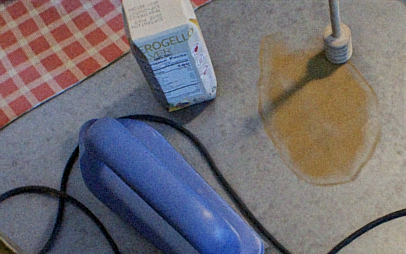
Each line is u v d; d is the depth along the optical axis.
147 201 0.521
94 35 0.658
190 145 0.617
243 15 0.647
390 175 0.590
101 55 0.650
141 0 0.543
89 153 0.586
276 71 0.626
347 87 0.614
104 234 0.600
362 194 0.588
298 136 0.607
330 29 0.602
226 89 0.628
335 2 0.557
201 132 0.620
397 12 0.630
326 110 0.611
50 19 0.668
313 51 0.627
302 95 0.617
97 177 0.579
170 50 0.547
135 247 0.598
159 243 0.558
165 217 0.516
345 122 0.606
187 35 0.539
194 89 0.598
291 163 0.602
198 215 0.509
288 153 0.604
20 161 0.632
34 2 0.676
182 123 0.624
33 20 0.670
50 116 0.641
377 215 0.582
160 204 0.516
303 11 0.641
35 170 0.628
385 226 0.578
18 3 0.677
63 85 0.646
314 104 0.613
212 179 0.606
